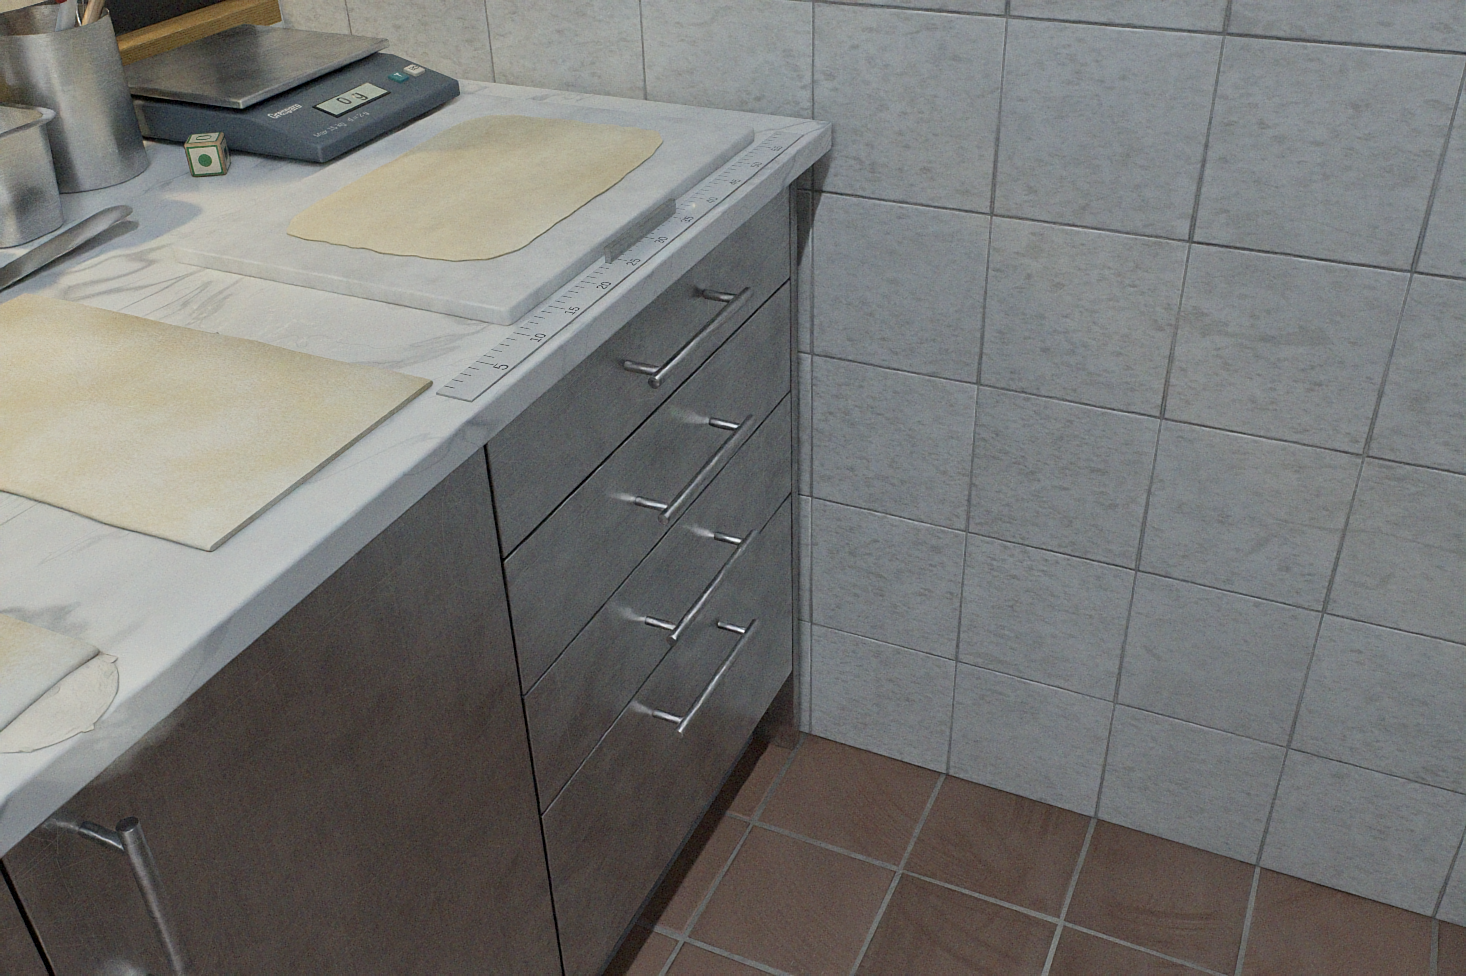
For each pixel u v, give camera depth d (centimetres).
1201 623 157.3
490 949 120.0
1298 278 132.7
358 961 101.1
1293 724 159.2
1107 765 174.0
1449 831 157.3
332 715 91.8
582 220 117.6
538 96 153.3
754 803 183.8
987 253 145.5
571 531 117.5
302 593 80.0
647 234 117.6
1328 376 136.4
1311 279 132.3
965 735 181.8
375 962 103.2
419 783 103.6
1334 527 144.3
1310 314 134.0
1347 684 153.2
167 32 154.4
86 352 101.0
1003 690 175.1
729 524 151.1
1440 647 146.1
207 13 161.5
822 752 191.6
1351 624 149.2
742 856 176.0
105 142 130.4
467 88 156.8
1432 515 139.1
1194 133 130.0
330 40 152.5
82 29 125.3
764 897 170.3
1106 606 161.8
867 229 150.0
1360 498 141.4
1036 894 169.5
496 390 95.3
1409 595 144.6
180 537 80.1
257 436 89.8
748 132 136.4
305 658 87.9
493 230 115.2
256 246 114.8
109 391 95.7
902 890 170.5
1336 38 120.7
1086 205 138.1
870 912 167.9
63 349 101.5
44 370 98.7
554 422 110.9
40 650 71.3
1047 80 133.4
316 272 109.8
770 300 148.4
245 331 104.5
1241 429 143.2
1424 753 153.5
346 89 143.9
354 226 116.9
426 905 108.4
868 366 159.0
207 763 81.5
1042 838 177.1
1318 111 124.4
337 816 94.8
